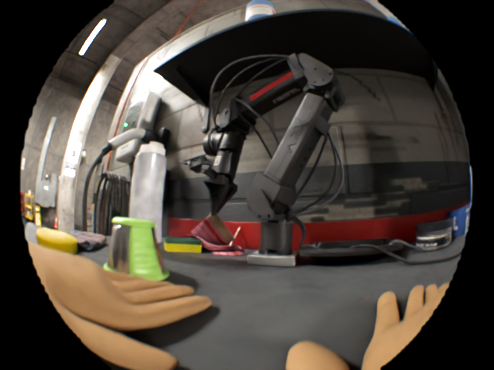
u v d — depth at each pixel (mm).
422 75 290
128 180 829
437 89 258
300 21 316
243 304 144
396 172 369
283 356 64
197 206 623
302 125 316
